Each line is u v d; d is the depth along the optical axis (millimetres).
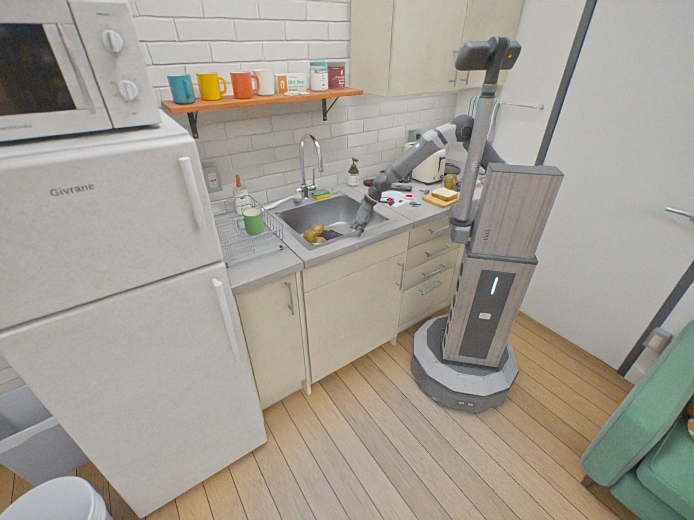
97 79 765
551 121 1834
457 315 1540
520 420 1725
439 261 1986
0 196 666
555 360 2045
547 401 1815
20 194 682
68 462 1485
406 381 1919
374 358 2056
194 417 1246
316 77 1512
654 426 1107
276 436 1654
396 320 1994
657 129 1503
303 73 1601
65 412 949
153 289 932
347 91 1557
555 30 1692
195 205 834
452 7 1509
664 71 1428
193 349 1102
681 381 1225
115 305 893
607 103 1620
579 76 1678
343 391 1865
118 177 765
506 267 1356
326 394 1849
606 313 1924
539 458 1570
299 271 1387
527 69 1855
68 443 1439
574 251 1962
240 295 1271
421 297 2059
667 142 1489
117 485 1183
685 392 1202
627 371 1916
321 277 1463
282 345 1535
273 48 1476
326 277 1481
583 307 2021
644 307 1760
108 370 966
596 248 1861
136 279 893
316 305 1528
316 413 1756
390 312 1915
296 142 1742
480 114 1143
